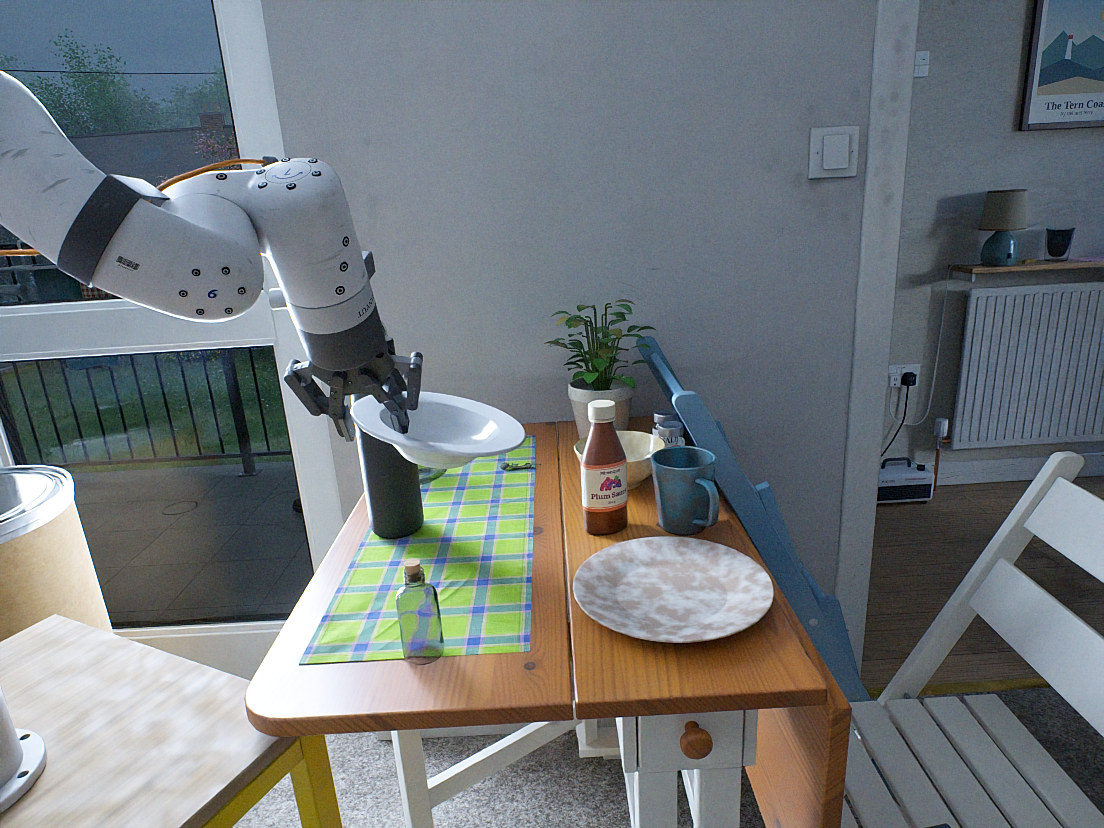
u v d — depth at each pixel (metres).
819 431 1.405
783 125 1.231
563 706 0.610
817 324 1.339
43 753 0.619
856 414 1.380
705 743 0.643
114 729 0.658
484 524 0.953
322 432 1.571
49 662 0.764
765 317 1.334
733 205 1.271
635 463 0.988
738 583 0.755
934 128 2.356
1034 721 1.540
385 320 1.325
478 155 1.239
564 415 1.387
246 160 0.570
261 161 0.578
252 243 0.526
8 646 0.797
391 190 1.255
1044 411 2.584
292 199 0.535
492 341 1.340
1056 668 0.811
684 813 1.368
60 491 1.387
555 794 1.430
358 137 1.227
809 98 1.218
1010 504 2.549
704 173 1.254
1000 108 2.339
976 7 2.247
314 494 1.616
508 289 1.311
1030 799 0.823
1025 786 0.841
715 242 1.290
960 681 1.678
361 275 0.613
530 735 1.319
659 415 1.125
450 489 1.075
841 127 1.225
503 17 1.174
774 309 1.329
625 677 0.637
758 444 1.411
